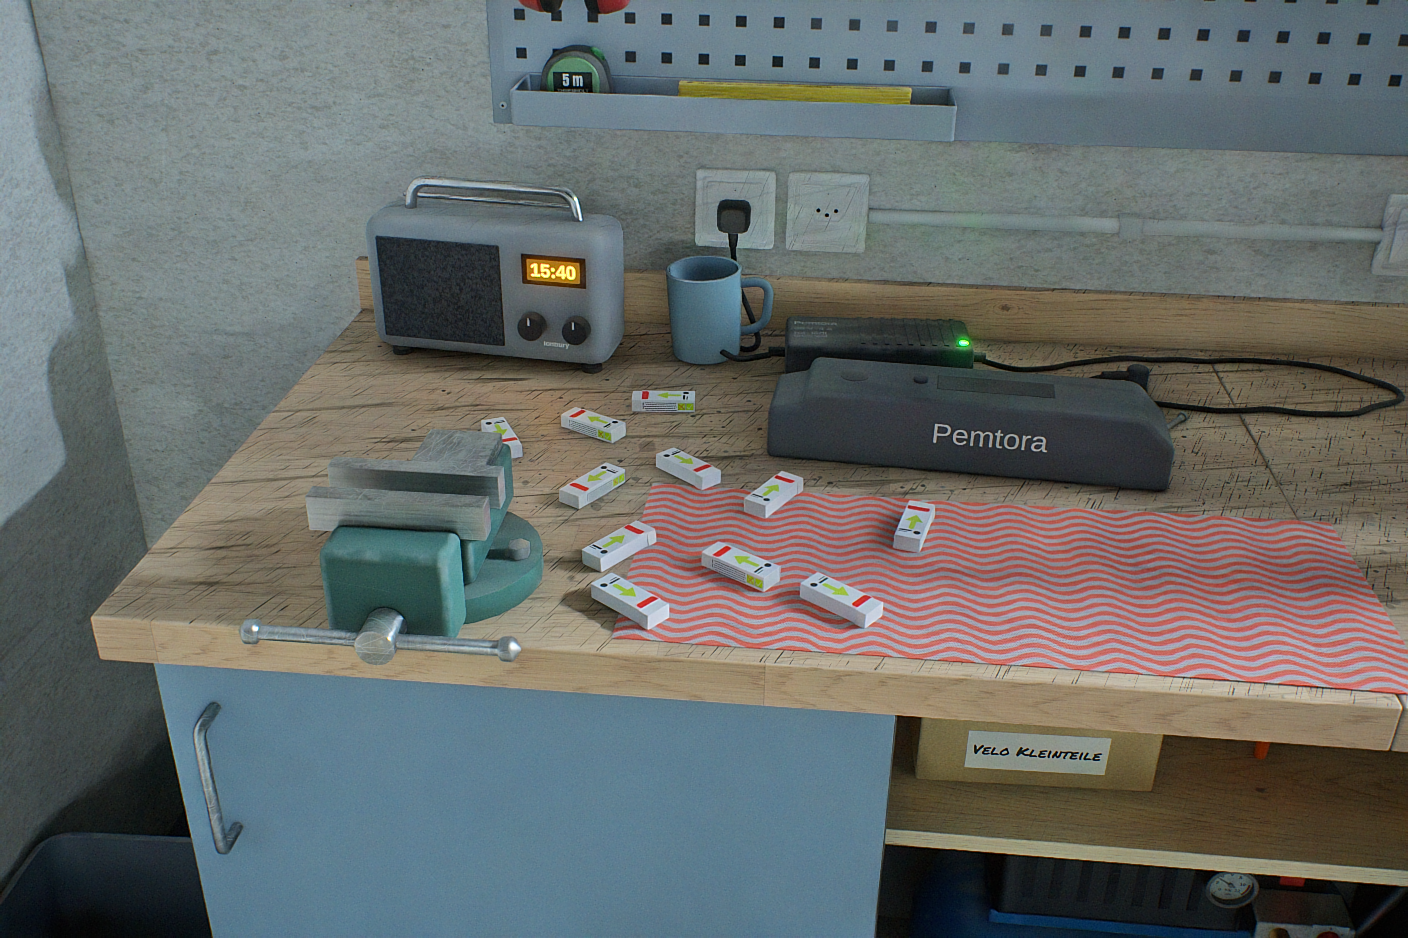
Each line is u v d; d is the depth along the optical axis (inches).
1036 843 48.70
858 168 57.93
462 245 54.36
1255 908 60.45
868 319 57.05
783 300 60.27
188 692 44.10
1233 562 44.06
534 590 42.12
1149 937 62.31
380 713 43.74
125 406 66.89
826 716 42.08
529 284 54.64
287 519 45.80
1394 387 55.81
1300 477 49.35
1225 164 56.39
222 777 45.68
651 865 45.67
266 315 63.85
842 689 39.22
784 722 42.35
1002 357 58.60
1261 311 58.42
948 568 43.55
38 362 60.18
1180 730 38.75
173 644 40.82
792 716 42.21
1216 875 58.19
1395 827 49.55
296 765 45.12
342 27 57.27
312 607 41.22
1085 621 41.03
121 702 69.16
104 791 68.01
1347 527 46.24
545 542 44.70
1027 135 55.91
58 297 61.45
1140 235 57.30
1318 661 39.38
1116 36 53.79
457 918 47.71
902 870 75.98
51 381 61.27
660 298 60.79
